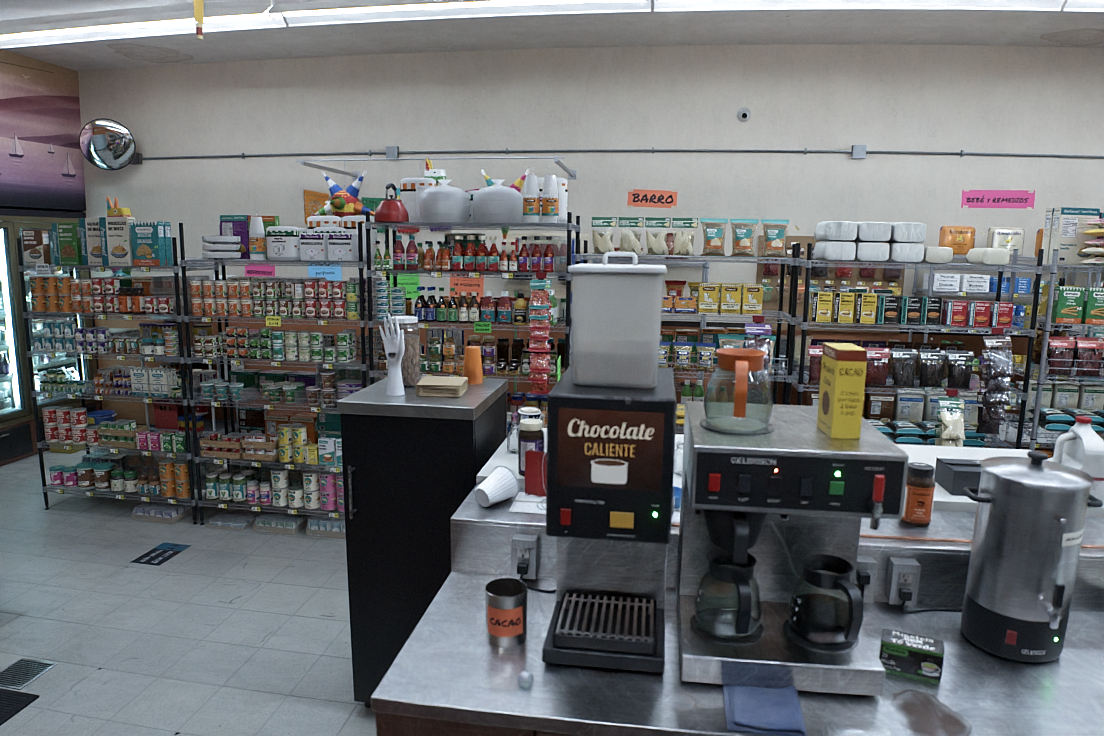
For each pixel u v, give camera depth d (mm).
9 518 4599
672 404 1451
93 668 2981
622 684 1502
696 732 1351
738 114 5516
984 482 1612
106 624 3343
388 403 2506
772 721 1356
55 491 4729
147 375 4515
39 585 3699
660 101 5615
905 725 1360
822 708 1419
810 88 5436
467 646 1641
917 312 3712
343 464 2575
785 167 5558
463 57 5780
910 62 5298
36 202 5932
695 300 3914
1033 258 5364
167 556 4117
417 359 2800
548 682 1507
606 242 3915
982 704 1420
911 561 1812
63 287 4492
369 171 6047
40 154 5943
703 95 5560
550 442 1502
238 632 3323
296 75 6004
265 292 4331
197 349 4413
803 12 4654
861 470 1375
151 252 4356
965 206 5405
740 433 1499
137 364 6678
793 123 5496
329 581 3870
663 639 1592
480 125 5850
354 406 2524
